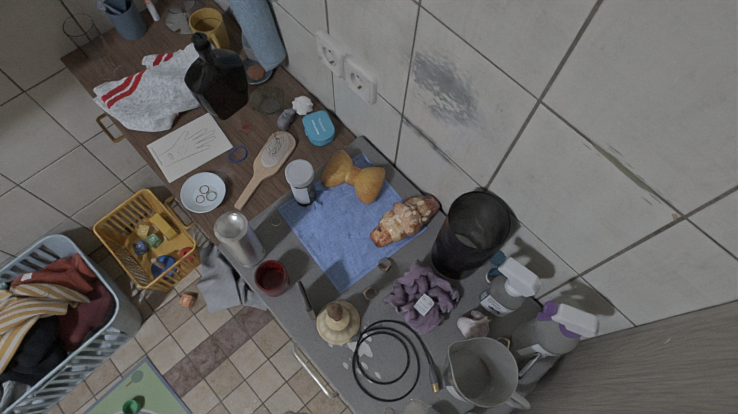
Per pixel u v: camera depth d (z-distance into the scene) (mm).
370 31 729
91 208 1590
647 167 486
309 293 882
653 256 567
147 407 1560
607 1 403
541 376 834
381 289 888
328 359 836
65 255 1608
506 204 754
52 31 1079
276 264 858
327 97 1052
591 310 766
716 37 355
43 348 1357
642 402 490
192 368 1616
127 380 1592
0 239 1407
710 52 366
